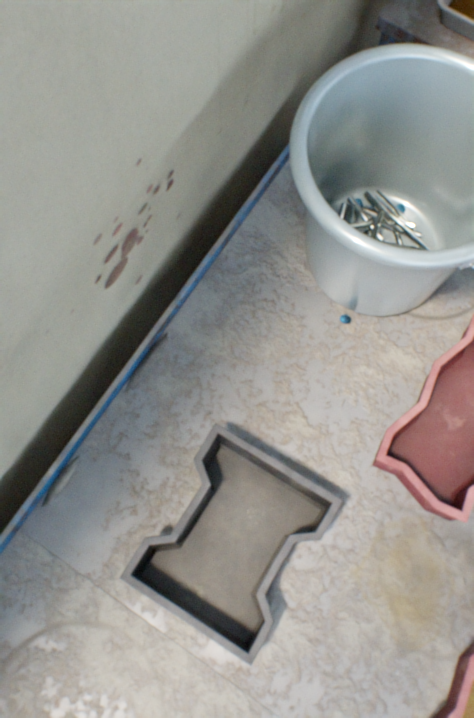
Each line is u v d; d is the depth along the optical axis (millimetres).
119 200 828
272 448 1004
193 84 832
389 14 1166
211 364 1039
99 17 604
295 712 905
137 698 907
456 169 999
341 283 977
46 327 843
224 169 1086
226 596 939
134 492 983
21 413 917
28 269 731
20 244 692
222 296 1070
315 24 1088
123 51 665
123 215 860
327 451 1003
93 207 782
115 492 983
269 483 983
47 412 994
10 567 952
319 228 898
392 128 995
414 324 1061
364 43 1397
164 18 697
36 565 953
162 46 723
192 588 942
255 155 1181
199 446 1003
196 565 950
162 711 903
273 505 975
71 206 738
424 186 1073
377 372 1038
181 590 941
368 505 982
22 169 627
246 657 862
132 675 915
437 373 971
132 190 844
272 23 939
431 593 949
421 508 982
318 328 1057
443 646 930
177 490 985
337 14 1154
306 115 848
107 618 935
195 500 917
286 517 970
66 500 979
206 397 1024
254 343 1049
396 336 1055
